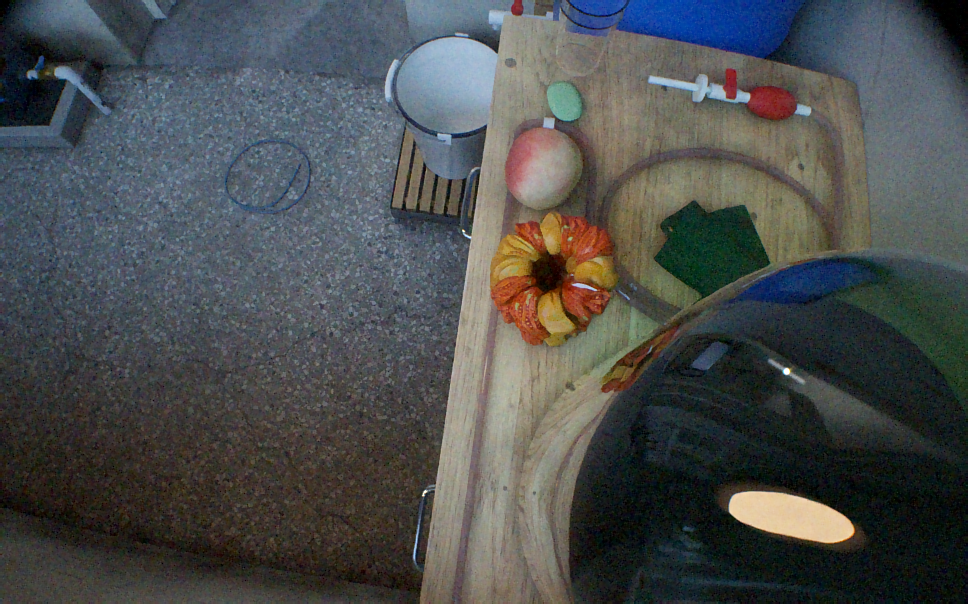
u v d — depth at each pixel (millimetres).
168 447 1254
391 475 1248
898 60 518
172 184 1364
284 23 1445
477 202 568
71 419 1263
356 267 1328
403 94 1137
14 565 849
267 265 1328
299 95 1406
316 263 1329
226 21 1448
